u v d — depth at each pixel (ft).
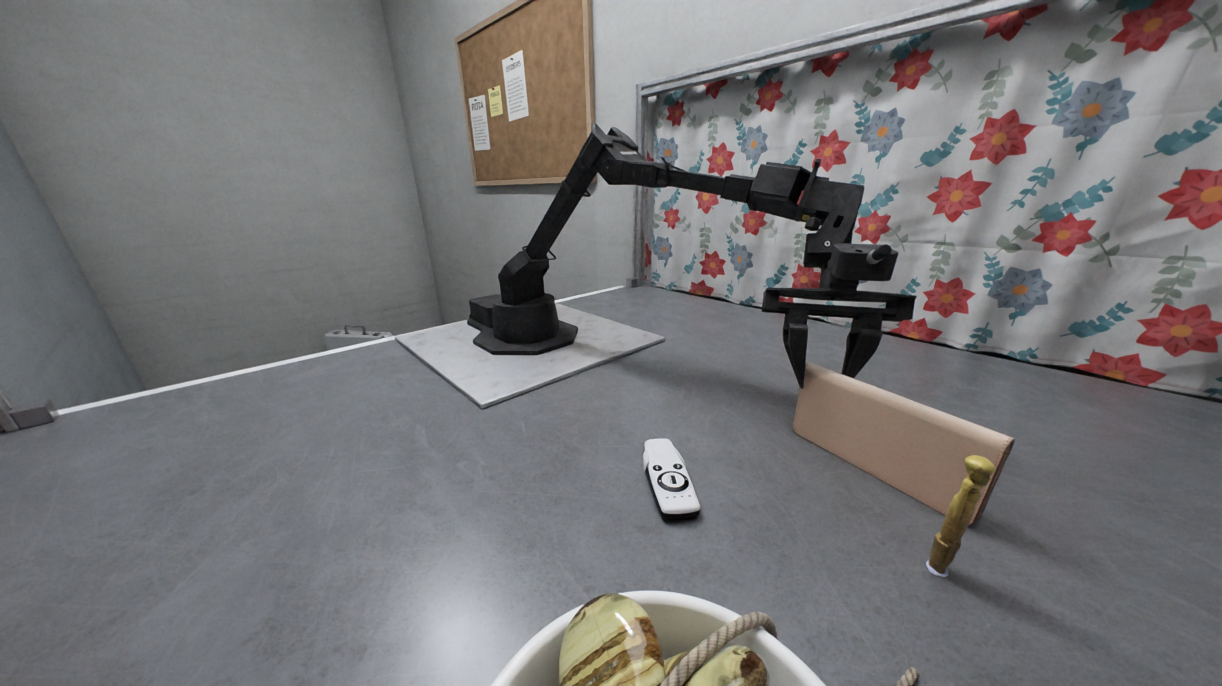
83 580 1.116
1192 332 1.898
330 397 2.076
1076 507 1.297
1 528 1.298
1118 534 1.198
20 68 5.180
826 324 3.020
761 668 0.541
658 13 3.610
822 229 1.483
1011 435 1.666
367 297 8.521
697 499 1.282
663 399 1.995
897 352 2.497
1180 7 1.719
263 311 7.427
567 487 1.418
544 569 1.114
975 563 1.112
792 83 2.863
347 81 7.351
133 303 6.339
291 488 1.441
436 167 7.634
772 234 3.267
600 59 4.205
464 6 5.615
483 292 7.695
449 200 7.632
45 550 1.213
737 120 3.203
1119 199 1.948
